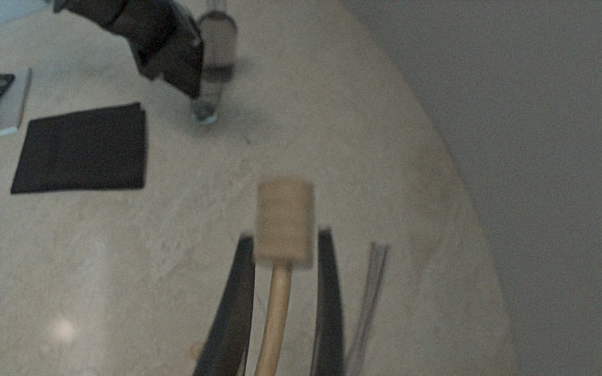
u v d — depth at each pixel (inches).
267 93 12.58
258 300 10.61
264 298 10.50
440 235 6.31
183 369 11.29
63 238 15.77
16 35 25.39
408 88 7.79
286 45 12.52
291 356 9.29
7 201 18.30
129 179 14.50
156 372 11.76
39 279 15.66
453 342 5.17
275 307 2.72
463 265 5.40
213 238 12.27
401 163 7.91
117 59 18.28
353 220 9.06
